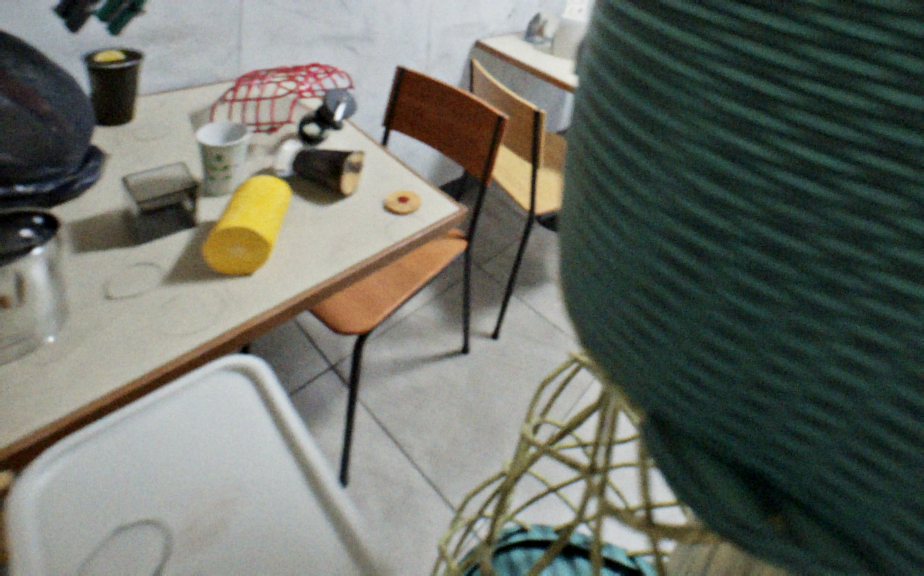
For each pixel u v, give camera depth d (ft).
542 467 3.596
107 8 2.161
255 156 2.896
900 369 0.669
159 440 1.419
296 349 4.031
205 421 1.506
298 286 2.108
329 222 2.540
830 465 0.744
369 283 3.302
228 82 3.637
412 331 4.506
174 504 1.282
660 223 0.835
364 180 2.957
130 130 2.802
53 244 1.568
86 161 2.263
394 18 4.952
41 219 1.665
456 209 2.915
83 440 1.343
